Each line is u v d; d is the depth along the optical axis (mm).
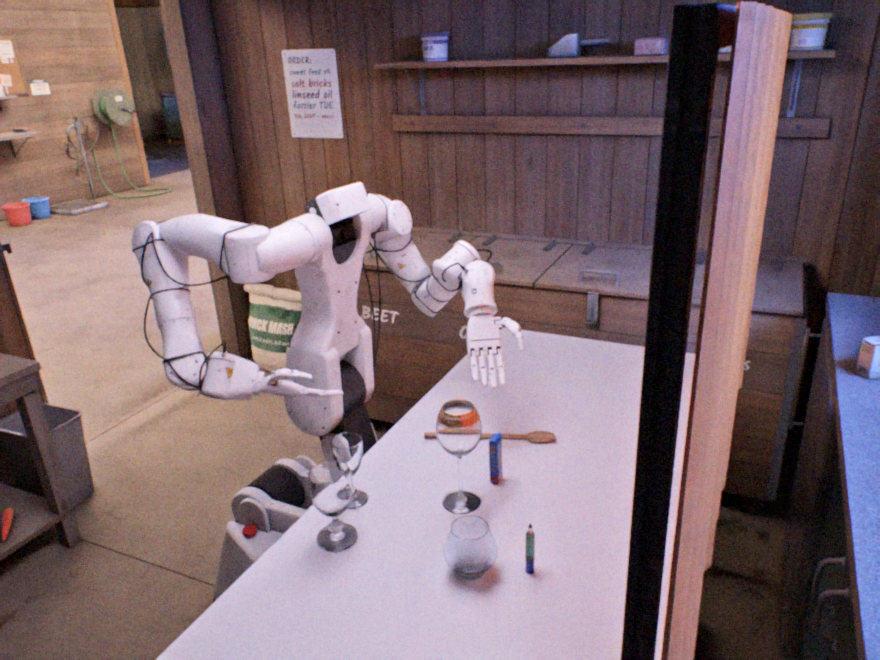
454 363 2838
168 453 3104
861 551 1065
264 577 1296
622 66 2746
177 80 3416
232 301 3834
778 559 2349
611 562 1298
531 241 3044
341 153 3425
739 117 525
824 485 1715
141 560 2469
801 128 2550
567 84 2858
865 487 1210
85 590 2339
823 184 2609
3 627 2204
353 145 3381
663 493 613
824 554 1680
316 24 3227
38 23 7596
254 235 1425
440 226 3346
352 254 1695
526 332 2310
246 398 1549
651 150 2817
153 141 13407
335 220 1548
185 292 1562
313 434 1790
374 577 1285
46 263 5970
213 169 3580
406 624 1179
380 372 3019
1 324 2688
